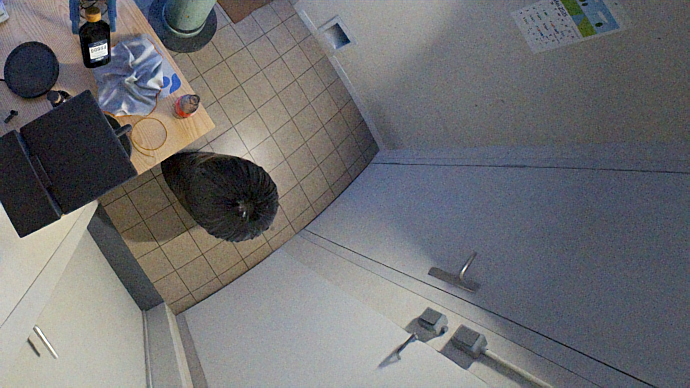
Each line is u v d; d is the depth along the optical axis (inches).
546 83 19.08
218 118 65.72
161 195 61.06
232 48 70.48
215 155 50.33
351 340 22.55
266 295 42.70
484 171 27.70
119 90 31.65
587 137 14.69
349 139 63.29
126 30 33.82
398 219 36.73
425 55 39.96
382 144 60.26
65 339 24.16
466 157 33.50
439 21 34.45
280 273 46.54
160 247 57.69
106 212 60.07
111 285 48.59
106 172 17.57
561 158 17.00
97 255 53.41
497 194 22.73
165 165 62.07
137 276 55.68
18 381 14.56
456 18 30.95
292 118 65.34
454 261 21.25
